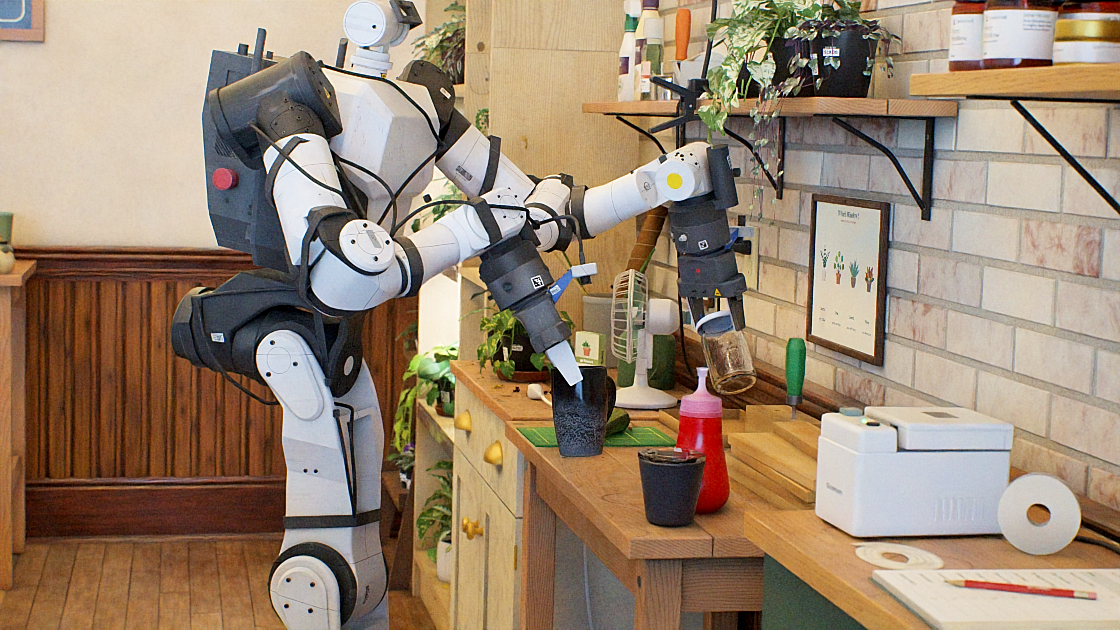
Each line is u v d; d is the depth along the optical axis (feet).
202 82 18.978
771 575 6.940
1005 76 6.044
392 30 9.008
